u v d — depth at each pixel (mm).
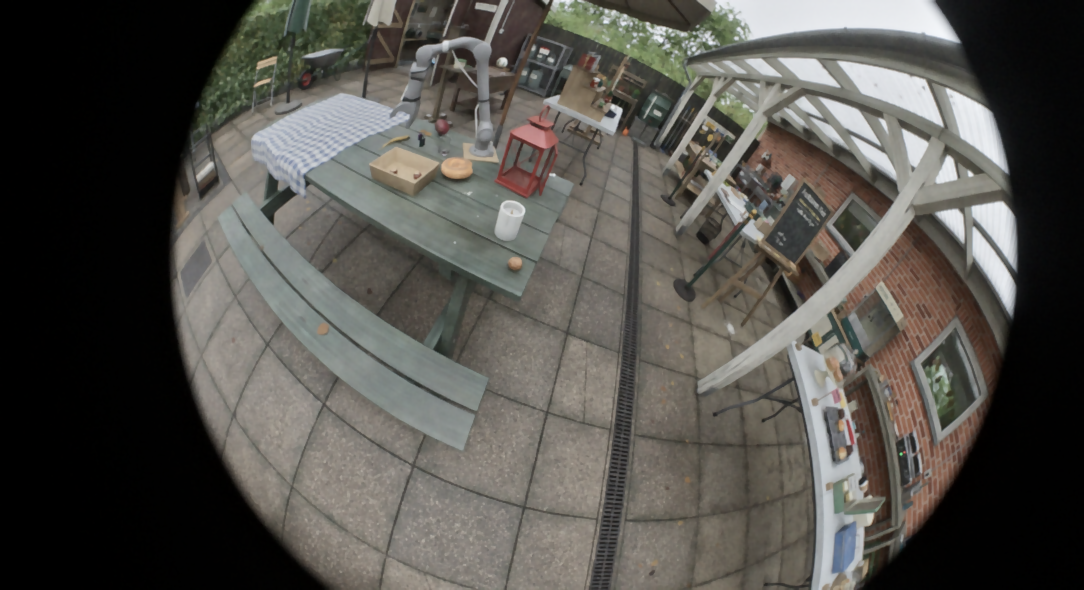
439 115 2682
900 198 597
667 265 2552
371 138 809
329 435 529
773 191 4726
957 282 729
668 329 1937
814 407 863
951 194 287
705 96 13576
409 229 638
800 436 1621
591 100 2266
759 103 2122
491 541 581
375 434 678
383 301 1108
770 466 1303
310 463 371
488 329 1330
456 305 781
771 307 3079
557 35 4968
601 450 1107
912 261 1490
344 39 2322
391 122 950
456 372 714
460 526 580
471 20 3147
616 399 1359
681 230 3038
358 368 539
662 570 633
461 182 880
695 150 3977
